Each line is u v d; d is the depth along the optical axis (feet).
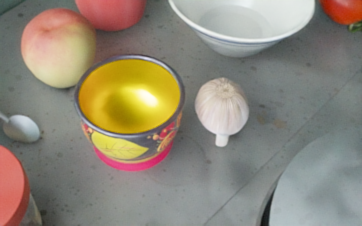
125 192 1.545
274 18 1.878
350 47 1.919
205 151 1.633
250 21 1.923
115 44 1.869
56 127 1.661
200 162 1.611
